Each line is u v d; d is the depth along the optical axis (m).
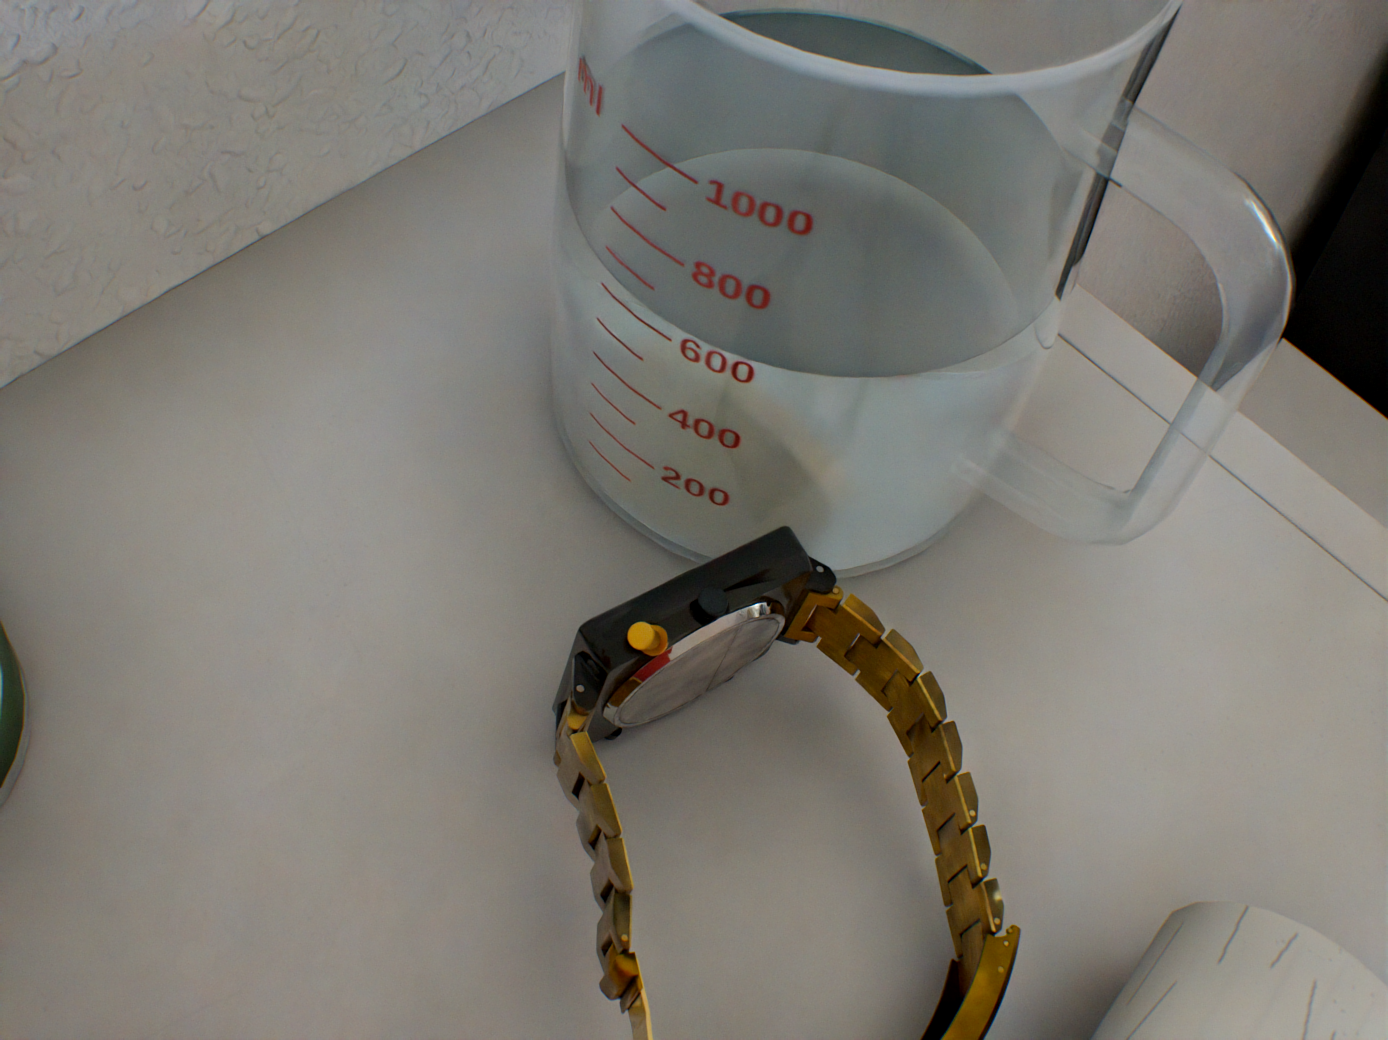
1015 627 0.403
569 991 0.345
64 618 0.379
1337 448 1.090
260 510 0.400
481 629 0.389
